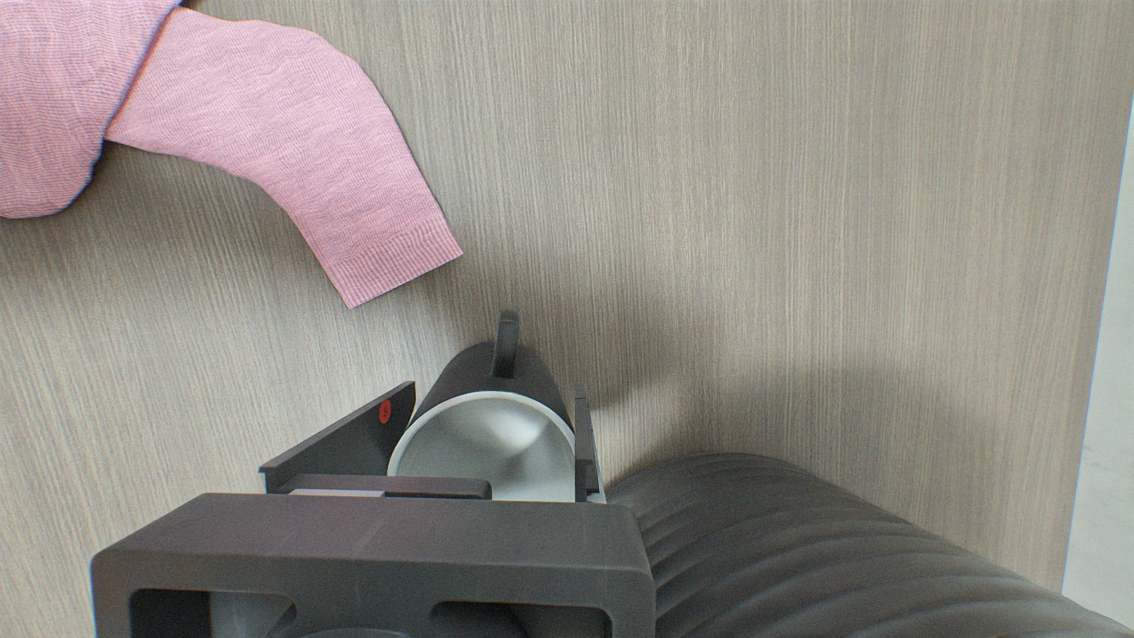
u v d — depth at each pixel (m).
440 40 0.210
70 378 0.211
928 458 0.296
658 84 0.229
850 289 0.266
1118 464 0.366
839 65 0.242
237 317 0.217
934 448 0.296
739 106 0.237
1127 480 0.362
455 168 0.221
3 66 0.174
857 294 0.267
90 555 0.226
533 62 0.218
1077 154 0.274
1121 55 0.267
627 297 0.246
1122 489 0.365
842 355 0.273
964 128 0.259
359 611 0.064
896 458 0.292
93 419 0.215
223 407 0.223
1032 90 0.262
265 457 0.231
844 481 0.289
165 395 0.218
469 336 0.236
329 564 0.063
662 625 0.147
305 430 0.231
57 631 0.229
